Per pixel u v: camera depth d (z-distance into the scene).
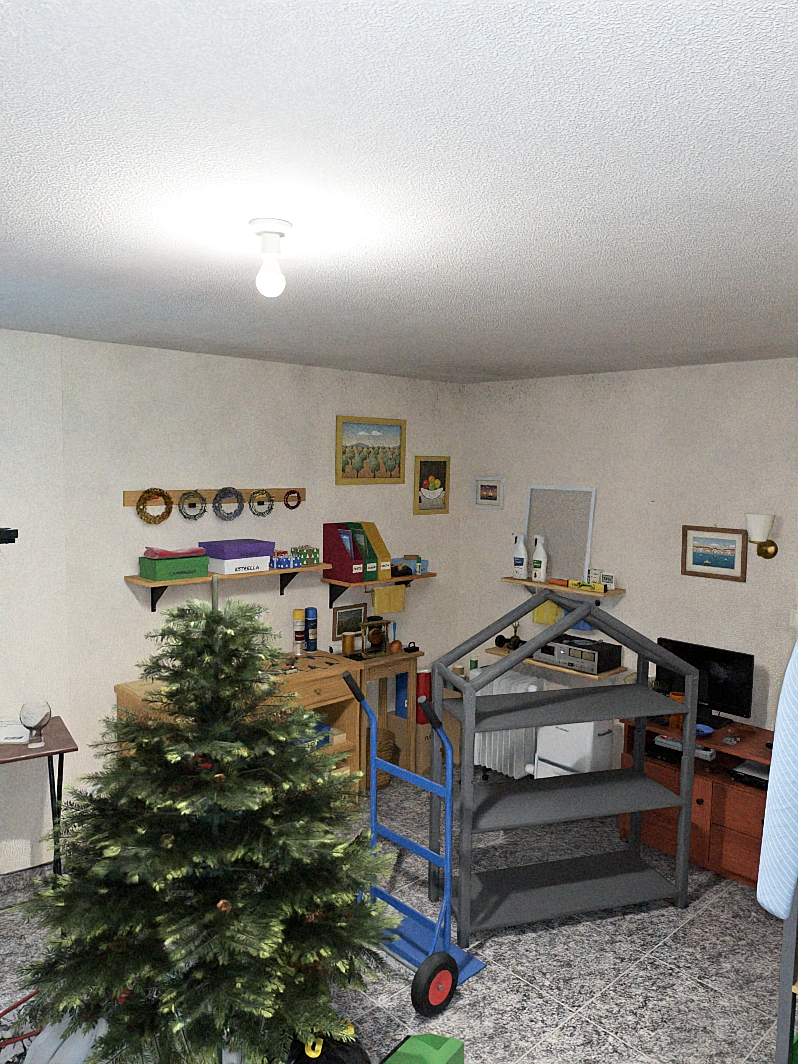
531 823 2.939
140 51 0.949
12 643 3.164
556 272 2.015
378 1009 2.573
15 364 3.091
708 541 3.817
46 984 1.645
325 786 2.031
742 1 0.827
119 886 1.784
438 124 1.141
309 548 3.999
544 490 4.533
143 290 2.314
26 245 1.837
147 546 3.462
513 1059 2.367
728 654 3.577
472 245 1.776
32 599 3.205
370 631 4.215
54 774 3.321
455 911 3.017
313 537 4.226
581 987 2.698
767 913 3.162
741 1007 2.611
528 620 4.665
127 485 3.490
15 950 2.849
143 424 3.520
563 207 1.502
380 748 4.239
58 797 3.018
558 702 3.153
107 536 3.446
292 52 0.945
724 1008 2.605
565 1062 2.359
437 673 3.121
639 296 2.286
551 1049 2.410
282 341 3.275
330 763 1.898
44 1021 1.745
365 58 0.957
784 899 1.575
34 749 2.823
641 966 2.816
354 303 2.456
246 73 0.999
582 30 0.887
